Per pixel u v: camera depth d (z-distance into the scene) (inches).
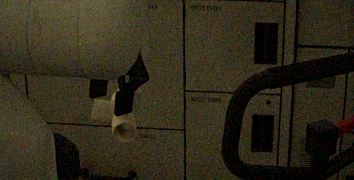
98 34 19.96
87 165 108.87
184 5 96.55
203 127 103.46
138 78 38.78
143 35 38.62
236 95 41.36
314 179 46.29
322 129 44.88
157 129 104.75
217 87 100.64
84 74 21.03
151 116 103.93
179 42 98.75
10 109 20.27
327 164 46.30
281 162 103.96
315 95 99.64
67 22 20.05
